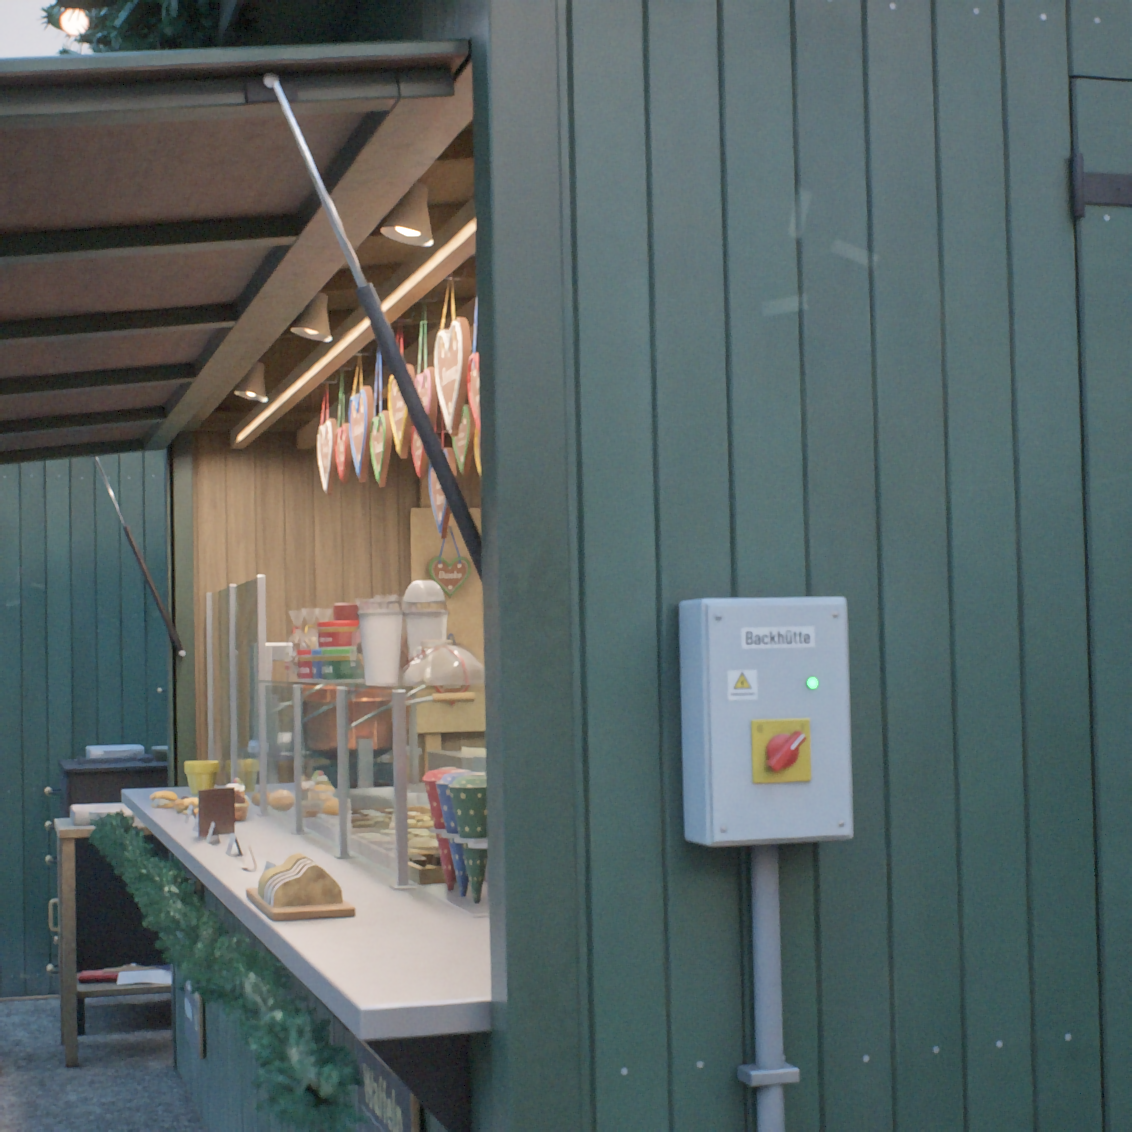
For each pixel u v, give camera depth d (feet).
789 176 7.903
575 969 7.489
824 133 7.953
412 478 22.101
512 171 7.564
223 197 9.859
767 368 7.839
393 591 21.981
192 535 21.215
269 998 9.251
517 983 7.424
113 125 8.249
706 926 7.664
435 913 10.256
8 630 25.641
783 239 7.884
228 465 21.544
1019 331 8.155
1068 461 8.190
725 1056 7.661
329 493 16.797
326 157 9.283
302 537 21.728
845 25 8.000
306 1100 7.621
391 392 14.071
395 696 11.426
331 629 15.050
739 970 7.693
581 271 7.646
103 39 10.445
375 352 22.048
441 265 11.709
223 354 14.469
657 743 7.644
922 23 8.097
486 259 7.617
